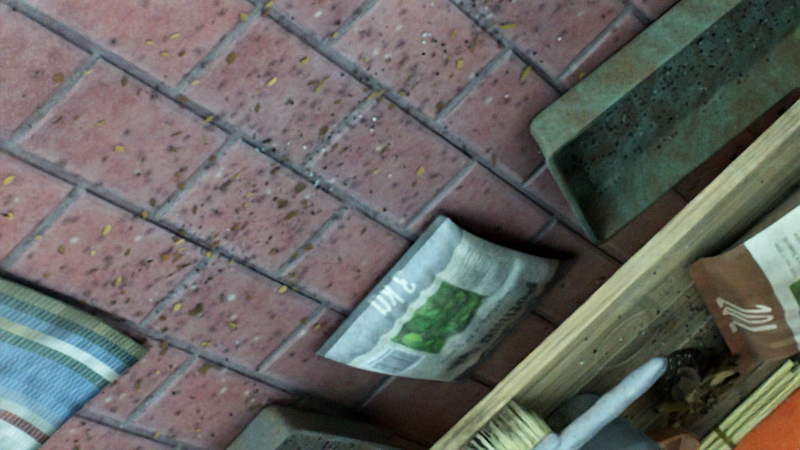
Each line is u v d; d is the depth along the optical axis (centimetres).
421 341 216.5
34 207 170.6
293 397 218.5
